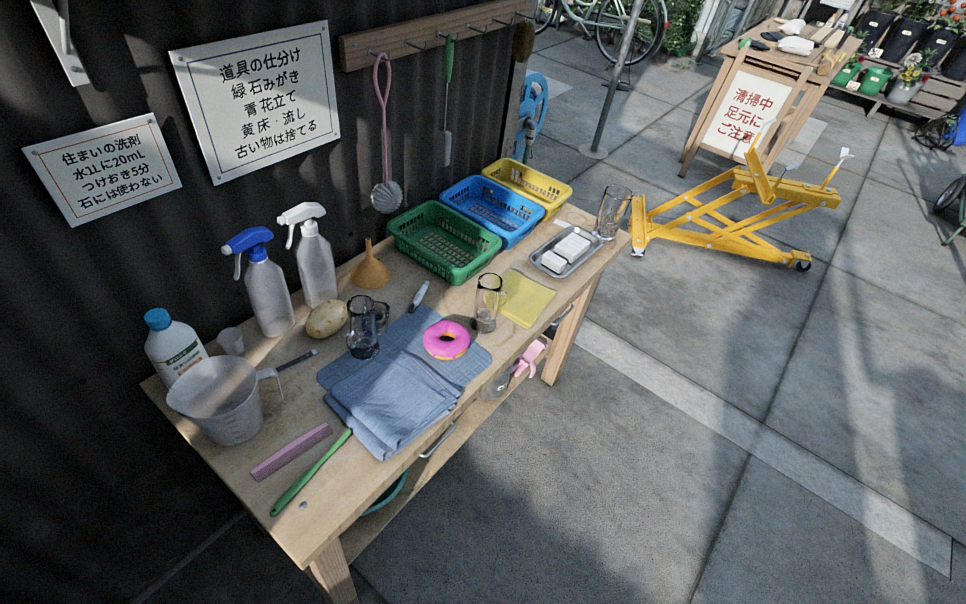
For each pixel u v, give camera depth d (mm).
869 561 1580
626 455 1757
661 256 2617
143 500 1114
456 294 1180
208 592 1329
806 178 3439
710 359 2129
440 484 1609
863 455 1863
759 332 2281
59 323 769
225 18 726
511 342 1090
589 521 1575
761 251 2573
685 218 2478
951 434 1978
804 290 2540
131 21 631
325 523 780
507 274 1226
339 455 863
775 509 1671
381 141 1121
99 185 693
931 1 3992
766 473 1765
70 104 635
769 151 3081
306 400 933
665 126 3810
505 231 1262
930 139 4157
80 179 671
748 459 1803
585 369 2016
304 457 853
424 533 1496
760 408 1969
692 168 3364
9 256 671
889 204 3298
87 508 999
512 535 1519
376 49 933
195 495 1262
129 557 1174
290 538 759
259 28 771
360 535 1305
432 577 1413
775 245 2806
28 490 872
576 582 1444
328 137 971
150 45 659
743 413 1943
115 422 937
